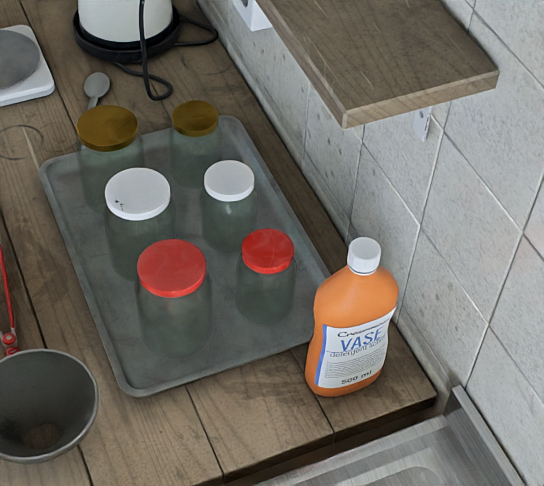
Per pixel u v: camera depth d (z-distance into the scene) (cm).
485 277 101.4
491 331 103.6
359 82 84.4
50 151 144.7
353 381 116.9
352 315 105.7
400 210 116.4
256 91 154.7
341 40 88.1
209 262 132.0
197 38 163.5
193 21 165.1
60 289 128.2
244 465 113.0
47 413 114.0
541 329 93.8
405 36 88.8
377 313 107.3
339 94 83.2
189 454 113.5
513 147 89.2
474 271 103.3
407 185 112.6
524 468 105.5
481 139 94.1
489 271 100.2
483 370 108.0
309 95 134.1
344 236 136.5
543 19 79.5
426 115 101.4
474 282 104.0
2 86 149.0
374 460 113.0
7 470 111.2
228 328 125.1
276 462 115.9
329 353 111.9
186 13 167.8
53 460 112.3
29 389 112.8
